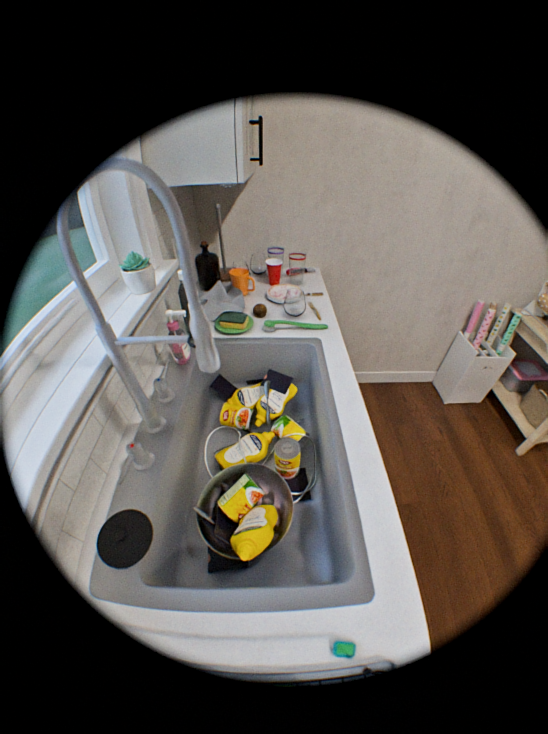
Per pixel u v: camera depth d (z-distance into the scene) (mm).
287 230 1281
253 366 970
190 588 406
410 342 1852
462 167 1057
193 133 580
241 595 403
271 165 1065
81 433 467
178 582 554
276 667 330
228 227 1250
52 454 333
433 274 1483
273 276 1193
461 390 1863
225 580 576
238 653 342
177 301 996
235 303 1073
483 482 1515
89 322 558
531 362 1911
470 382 1804
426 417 1875
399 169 1087
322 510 701
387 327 1748
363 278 1490
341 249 1364
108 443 555
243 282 1095
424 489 1485
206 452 819
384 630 371
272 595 406
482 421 1864
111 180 563
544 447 1699
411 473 1558
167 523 555
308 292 1198
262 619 382
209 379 968
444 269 1461
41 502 339
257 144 998
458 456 1647
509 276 1490
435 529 1321
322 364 832
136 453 518
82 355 474
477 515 1369
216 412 934
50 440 337
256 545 507
